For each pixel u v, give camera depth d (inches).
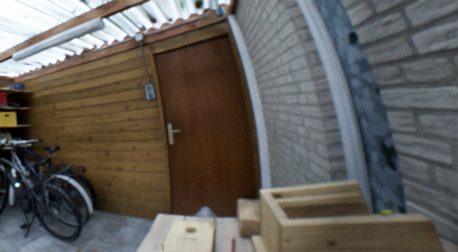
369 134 11.05
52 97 125.82
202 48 72.23
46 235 69.18
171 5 69.36
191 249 11.48
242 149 54.77
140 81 88.63
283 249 5.78
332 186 6.84
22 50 86.54
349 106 14.18
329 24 16.83
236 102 59.79
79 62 114.44
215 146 62.21
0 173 92.68
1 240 64.56
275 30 30.84
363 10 8.64
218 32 66.74
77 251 56.09
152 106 82.65
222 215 52.97
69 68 119.99
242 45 58.46
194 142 68.35
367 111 11.45
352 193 5.70
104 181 91.12
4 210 95.08
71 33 69.09
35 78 140.07
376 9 7.30
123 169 85.90
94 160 97.76
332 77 16.94
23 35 83.84
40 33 81.26
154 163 76.70
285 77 30.29
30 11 67.75
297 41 22.80
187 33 76.24
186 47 77.18
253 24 44.17
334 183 6.93
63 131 115.19
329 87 17.82
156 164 75.99
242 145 55.11
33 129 133.39
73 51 110.68
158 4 66.27
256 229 10.21
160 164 74.80
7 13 67.70
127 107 90.93
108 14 61.57
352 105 13.88
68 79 119.17
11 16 69.55
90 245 59.46
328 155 16.21
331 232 4.41
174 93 78.11
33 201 75.57
